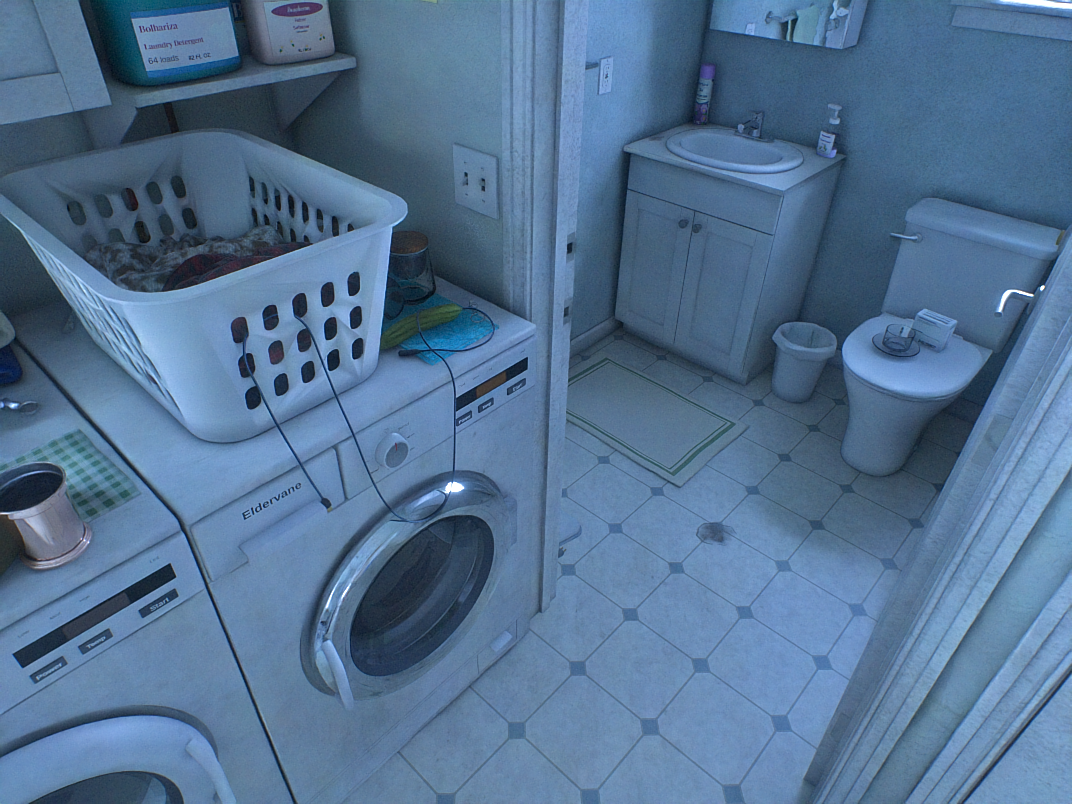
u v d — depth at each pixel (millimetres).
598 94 2433
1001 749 1059
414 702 1600
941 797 1172
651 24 2490
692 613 1987
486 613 1676
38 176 1170
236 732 1189
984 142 2283
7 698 846
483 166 1273
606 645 1901
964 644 1025
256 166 1300
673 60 2675
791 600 2027
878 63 2392
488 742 1685
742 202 2441
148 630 964
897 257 2430
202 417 997
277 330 974
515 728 1714
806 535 2227
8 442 1039
